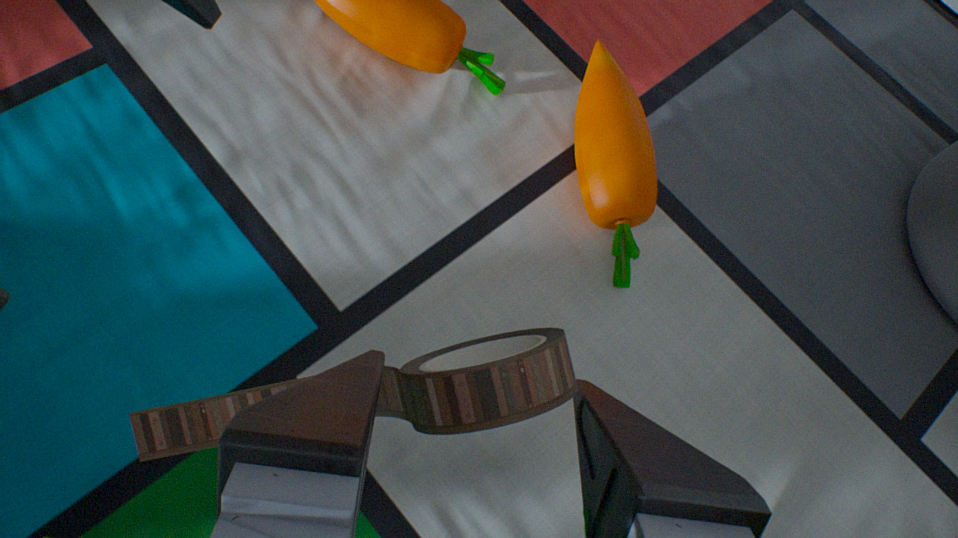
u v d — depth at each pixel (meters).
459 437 0.311
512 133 0.383
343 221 0.345
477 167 0.370
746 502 0.129
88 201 0.329
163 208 0.333
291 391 0.144
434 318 0.332
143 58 0.366
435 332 0.329
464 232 0.353
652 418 0.328
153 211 0.332
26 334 0.300
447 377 0.154
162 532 0.277
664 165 0.390
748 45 0.438
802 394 0.345
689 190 0.385
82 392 0.294
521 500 0.304
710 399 0.337
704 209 0.382
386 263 0.339
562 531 0.301
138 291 0.315
